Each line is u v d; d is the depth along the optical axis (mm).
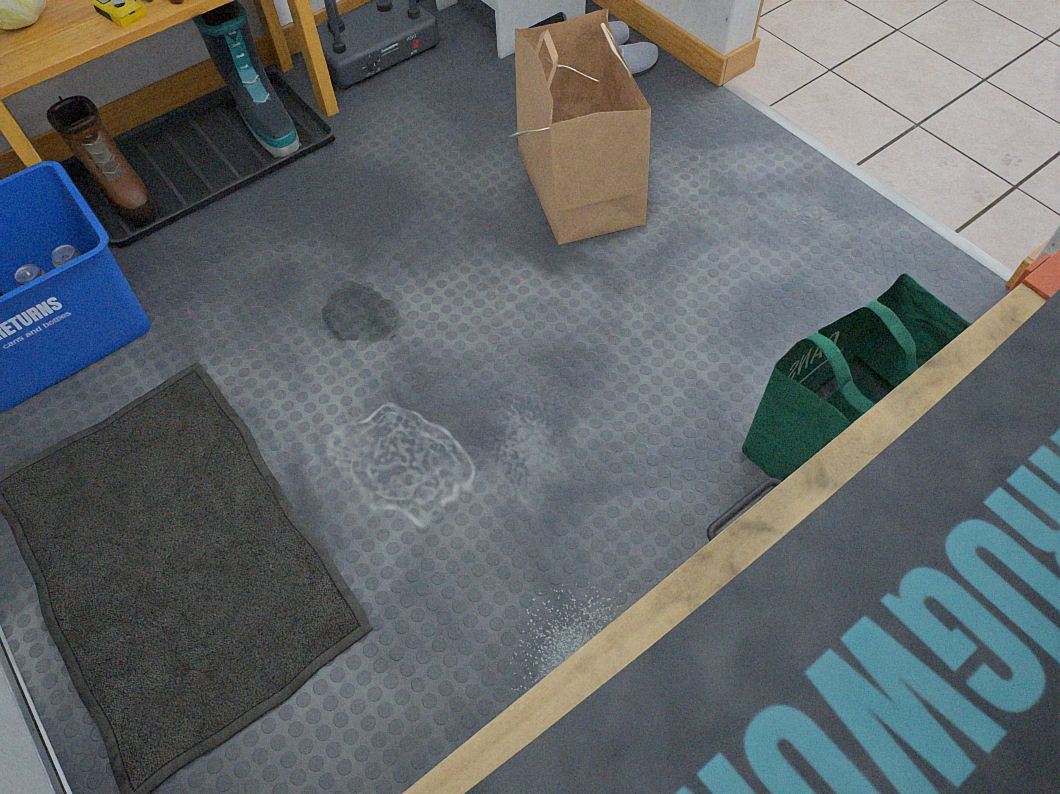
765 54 2402
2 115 1734
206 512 1634
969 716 501
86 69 2108
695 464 1676
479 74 2378
